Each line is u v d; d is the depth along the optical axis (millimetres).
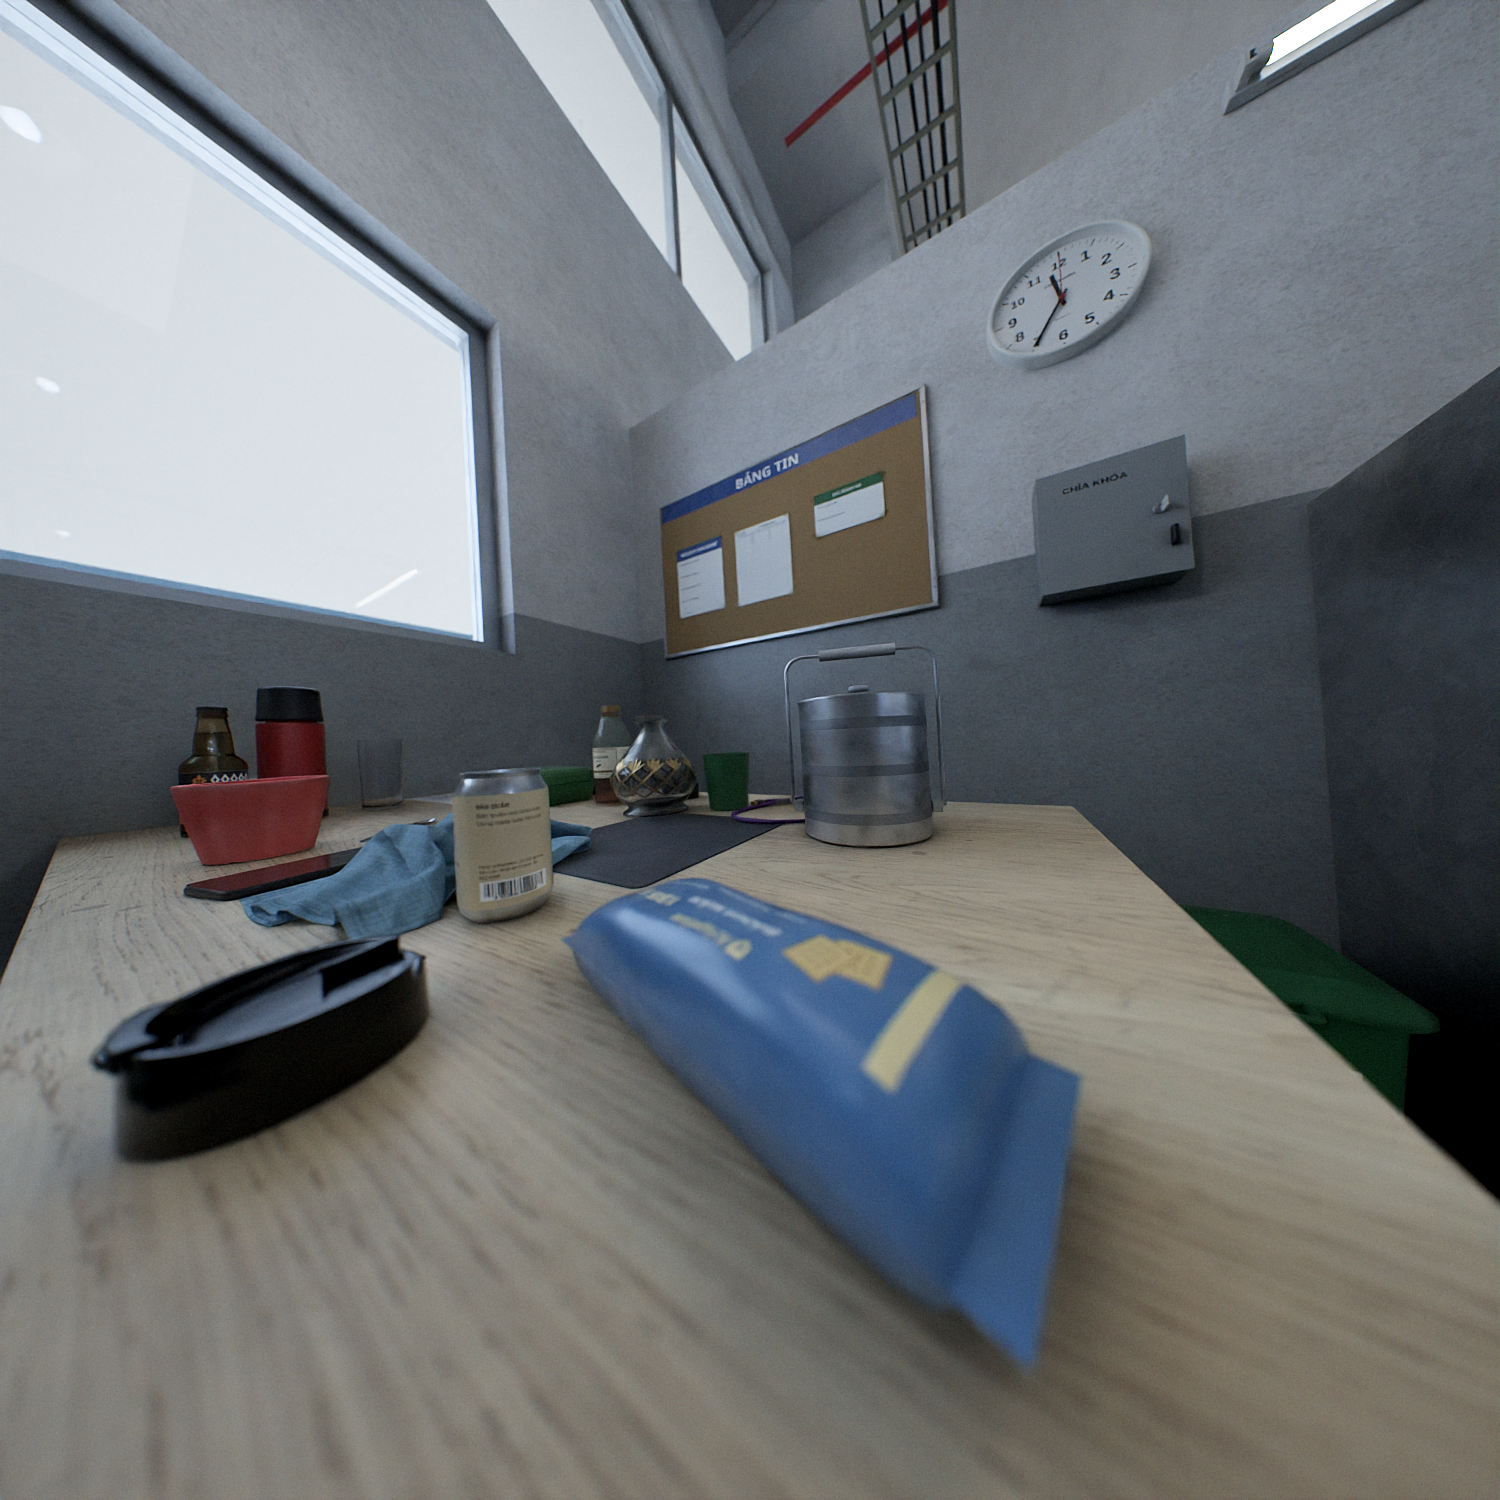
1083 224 893
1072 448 911
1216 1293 71
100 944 231
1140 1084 112
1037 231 936
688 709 1507
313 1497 55
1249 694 780
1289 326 745
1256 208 763
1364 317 702
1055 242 891
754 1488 54
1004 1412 59
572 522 1388
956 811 505
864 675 1164
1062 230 912
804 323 1238
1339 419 718
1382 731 617
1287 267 745
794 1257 78
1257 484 769
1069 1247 78
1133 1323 67
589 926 164
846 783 363
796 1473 55
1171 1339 66
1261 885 776
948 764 1055
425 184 1061
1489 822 490
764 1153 92
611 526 1535
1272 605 762
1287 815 758
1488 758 487
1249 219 768
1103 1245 78
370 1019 128
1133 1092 110
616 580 1541
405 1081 124
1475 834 505
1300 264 737
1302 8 730
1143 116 840
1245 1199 84
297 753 655
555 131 1418
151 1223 89
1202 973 160
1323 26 690
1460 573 503
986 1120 81
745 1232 82
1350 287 709
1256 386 767
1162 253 830
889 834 355
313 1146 105
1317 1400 59
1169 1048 124
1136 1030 132
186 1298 76
